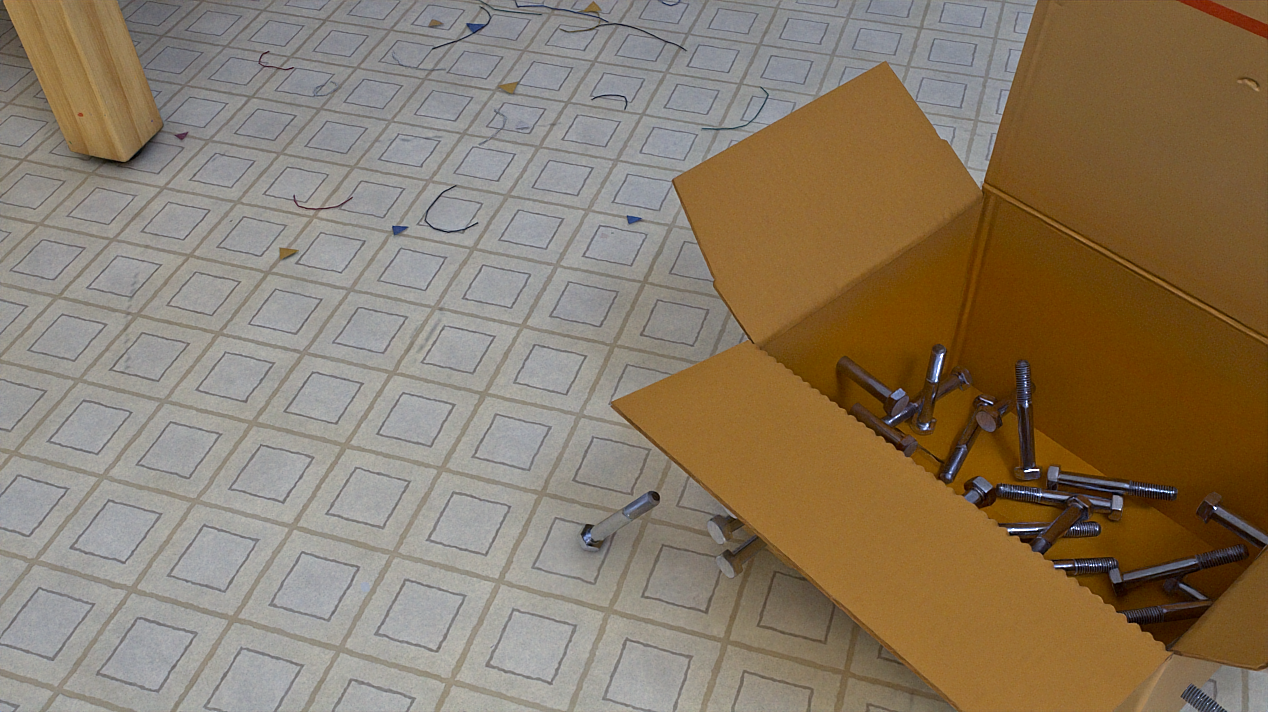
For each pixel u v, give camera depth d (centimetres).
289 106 112.2
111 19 98.9
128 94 102.7
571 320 91.2
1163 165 64.8
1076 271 72.1
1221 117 61.4
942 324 81.2
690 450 57.9
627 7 123.3
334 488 80.4
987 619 51.9
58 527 78.7
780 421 60.5
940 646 50.5
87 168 106.2
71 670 71.3
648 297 92.7
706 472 56.8
